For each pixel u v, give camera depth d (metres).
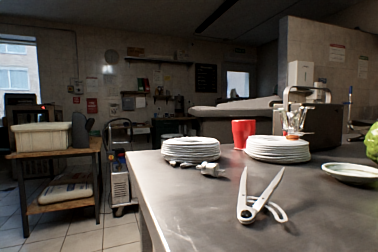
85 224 1.856
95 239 1.633
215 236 0.223
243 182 0.326
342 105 0.719
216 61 4.934
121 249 1.510
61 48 3.761
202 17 3.603
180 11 3.376
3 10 3.236
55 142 1.712
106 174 3.373
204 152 0.515
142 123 4.336
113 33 4.058
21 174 1.609
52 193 1.821
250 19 3.700
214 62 4.917
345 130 2.696
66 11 3.314
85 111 3.998
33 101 3.785
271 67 4.894
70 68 3.841
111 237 1.657
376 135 0.438
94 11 3.329
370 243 0.205
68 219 1.947
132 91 4.029
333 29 2.450
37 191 2.662
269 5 3.212
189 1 3.071
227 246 0.206
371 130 0.453
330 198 0.313
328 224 0.242
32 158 1.629
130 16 3.525
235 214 0.270
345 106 2.653
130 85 4.263
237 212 0.257
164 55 4.466
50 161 2.433
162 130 4.143
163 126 4.143
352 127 0.850
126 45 4.165
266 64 5.044
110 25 3.876
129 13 3.417
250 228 0.237
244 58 5.015
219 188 0.363
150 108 4.456
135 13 3.421
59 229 1.780
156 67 4.426
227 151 0.697
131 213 2.053
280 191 0.344
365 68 2.734
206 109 1.694
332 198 0.313
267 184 0.378
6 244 1.578
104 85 4.082
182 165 0.488
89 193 1.919
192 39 4.666
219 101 3.867
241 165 0.514
